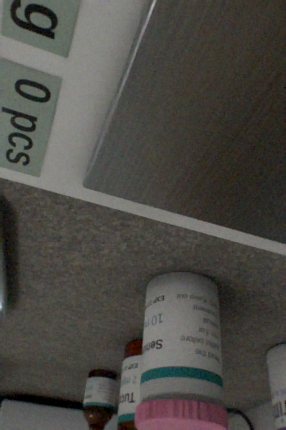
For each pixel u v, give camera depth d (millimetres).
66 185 192
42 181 191
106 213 263
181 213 191
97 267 318
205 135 153
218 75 133
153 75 135
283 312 358
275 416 388
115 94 143
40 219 273
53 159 179
